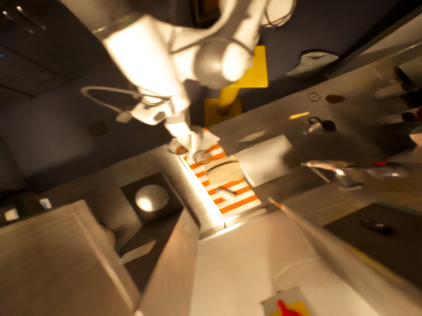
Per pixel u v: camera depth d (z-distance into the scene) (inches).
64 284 7.16
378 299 8.07
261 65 32.42
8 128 66.04
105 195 28.89
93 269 8.59
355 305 10.60
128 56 7.72
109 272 9.25
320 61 58.20
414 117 27.58
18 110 67.10
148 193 27.28
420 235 7.20
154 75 8.85
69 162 64.40
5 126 66.14
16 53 48.03
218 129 30.70
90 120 66.79
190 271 16.51
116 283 9.22
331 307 11.00
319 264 14.40
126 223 28.28
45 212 8.33
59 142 65.45
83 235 9.25
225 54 7.47
